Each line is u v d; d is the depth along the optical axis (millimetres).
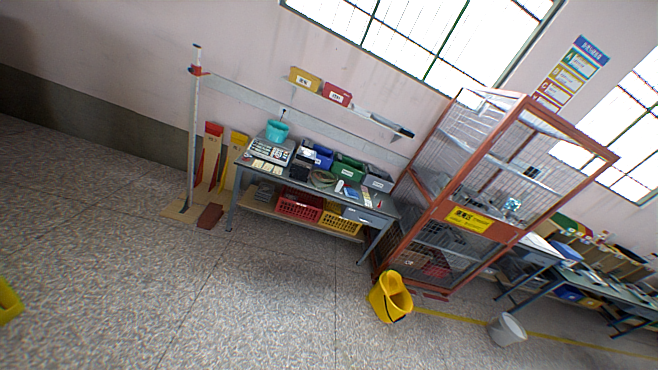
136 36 1540
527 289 2857
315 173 1737
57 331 973
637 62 1745
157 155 2058
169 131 1932
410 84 1787
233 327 1279
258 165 1501
